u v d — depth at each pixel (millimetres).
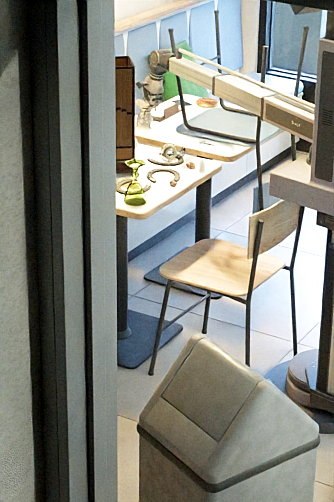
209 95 6328
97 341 1907
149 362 4606
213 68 6495
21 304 1799
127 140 4393
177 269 4380
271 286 5283
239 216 5987
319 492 3909
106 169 1842
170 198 4286
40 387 1898
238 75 4389
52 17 1642
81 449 1959
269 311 5062
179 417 3041
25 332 1825
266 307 5094
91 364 1911
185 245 5623
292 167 4029
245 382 2977
